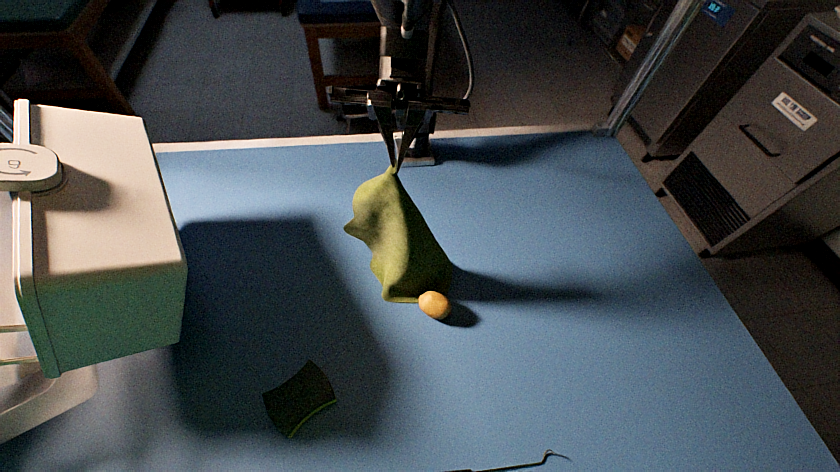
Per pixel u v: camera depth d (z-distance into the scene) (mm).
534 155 853
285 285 632
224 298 614
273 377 544
